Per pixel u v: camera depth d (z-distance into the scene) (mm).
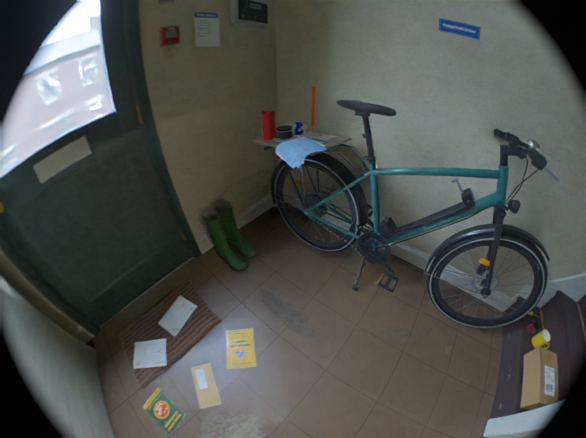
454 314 873
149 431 452
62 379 307
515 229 496
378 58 757
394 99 843
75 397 314
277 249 1407
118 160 680
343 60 872
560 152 359
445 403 574
